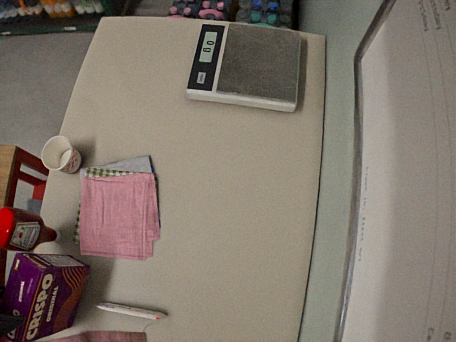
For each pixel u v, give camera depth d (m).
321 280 0.561
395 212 0.306
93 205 0.680
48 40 1.714
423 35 0.266
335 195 0.569
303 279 0.655
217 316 0.640
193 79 0.716
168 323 0.637
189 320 0.638
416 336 0.213
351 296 0.383
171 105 0.752
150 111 0.749
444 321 0.182
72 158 0.664
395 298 0.267
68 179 0.714
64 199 0.703
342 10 0.632
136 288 0.655
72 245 0.677
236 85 0.700
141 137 0.734
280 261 0.665
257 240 0.676
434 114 0.246
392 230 0.306
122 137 0.735
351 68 0.548
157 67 0.778
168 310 0.643
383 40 0.377
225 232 0.681
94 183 0.683
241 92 0.695
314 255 0.650
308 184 0.703
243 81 0.702
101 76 0.777
